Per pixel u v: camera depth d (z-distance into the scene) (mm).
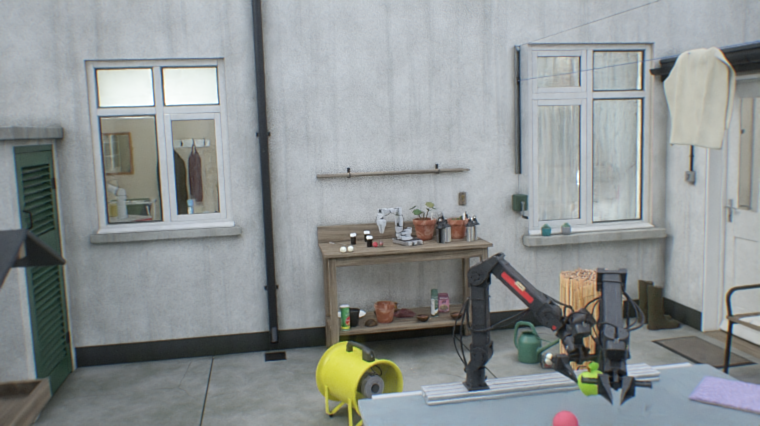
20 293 3987
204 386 4617
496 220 5558
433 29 5281
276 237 5241
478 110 5423
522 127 5508
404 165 5363
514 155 5522
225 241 5173
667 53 5670
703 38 5715
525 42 5430
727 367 4376
